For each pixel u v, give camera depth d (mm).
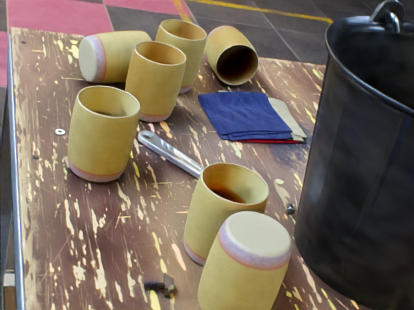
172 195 865
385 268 733
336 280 778
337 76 701
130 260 741
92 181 844
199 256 752
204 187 720
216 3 3982
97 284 698
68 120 955
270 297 679
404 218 687
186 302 708
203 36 1105
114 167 835
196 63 1086
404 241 703
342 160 711
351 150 695
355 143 687
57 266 705
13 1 3254
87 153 816
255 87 1210
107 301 681
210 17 3757
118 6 3549
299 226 828
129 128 813
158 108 990
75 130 813
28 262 699
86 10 3389
